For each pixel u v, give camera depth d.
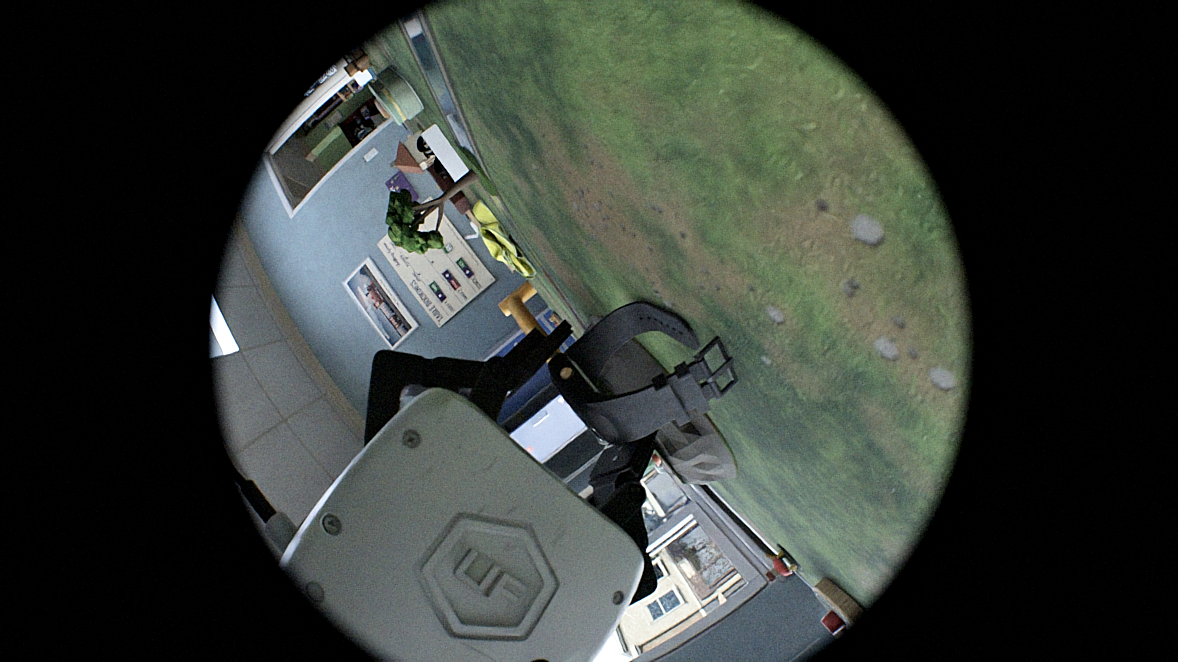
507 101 0.124
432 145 0.366
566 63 0.071
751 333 0.102
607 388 0.291
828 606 0.211
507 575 0.079
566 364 0.145
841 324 0.061
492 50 0.092
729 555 1.254
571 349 0.180
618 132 0.083
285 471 1.372
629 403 0.130
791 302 0.073
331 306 2.254
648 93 0.060
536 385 2.244
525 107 0.116
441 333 2.495
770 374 0.108
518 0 0.057
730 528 1.370
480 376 0.123
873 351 0.055
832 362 0.071
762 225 0.064
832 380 0.076
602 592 0.092
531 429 2.162
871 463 0.076
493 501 0.089
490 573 0.077
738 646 0.816
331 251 2.183
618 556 0.102
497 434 0.101
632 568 0.103
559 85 0.084
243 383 1.375
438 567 0.071
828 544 0.162
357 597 0.053
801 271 0.063
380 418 0.100
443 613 0.063
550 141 0.125
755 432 0.165
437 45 0.125
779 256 0.066
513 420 2.694
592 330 0.189
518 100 0.115
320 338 2.265
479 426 0.099
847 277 0.051
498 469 0.095
